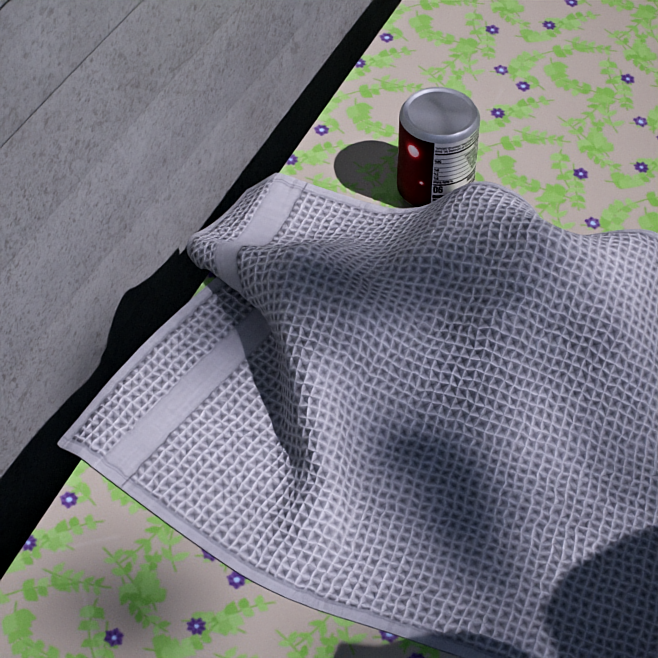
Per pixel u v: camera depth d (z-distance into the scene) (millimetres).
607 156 1244
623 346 1055
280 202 1191
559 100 1284
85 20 1012
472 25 1342
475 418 1053
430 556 999
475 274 1067
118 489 1025
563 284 1054
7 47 936
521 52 1321
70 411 1289
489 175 1223
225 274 1113
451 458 1047
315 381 1029
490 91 1287
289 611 972
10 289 1088
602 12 1363
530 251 1056
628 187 1222
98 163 1139
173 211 1314
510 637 963
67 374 1243
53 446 1283
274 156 1498
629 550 1006
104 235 1196
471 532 1012
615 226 1194
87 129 1090
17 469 1234
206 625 963
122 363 1352
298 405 1031
